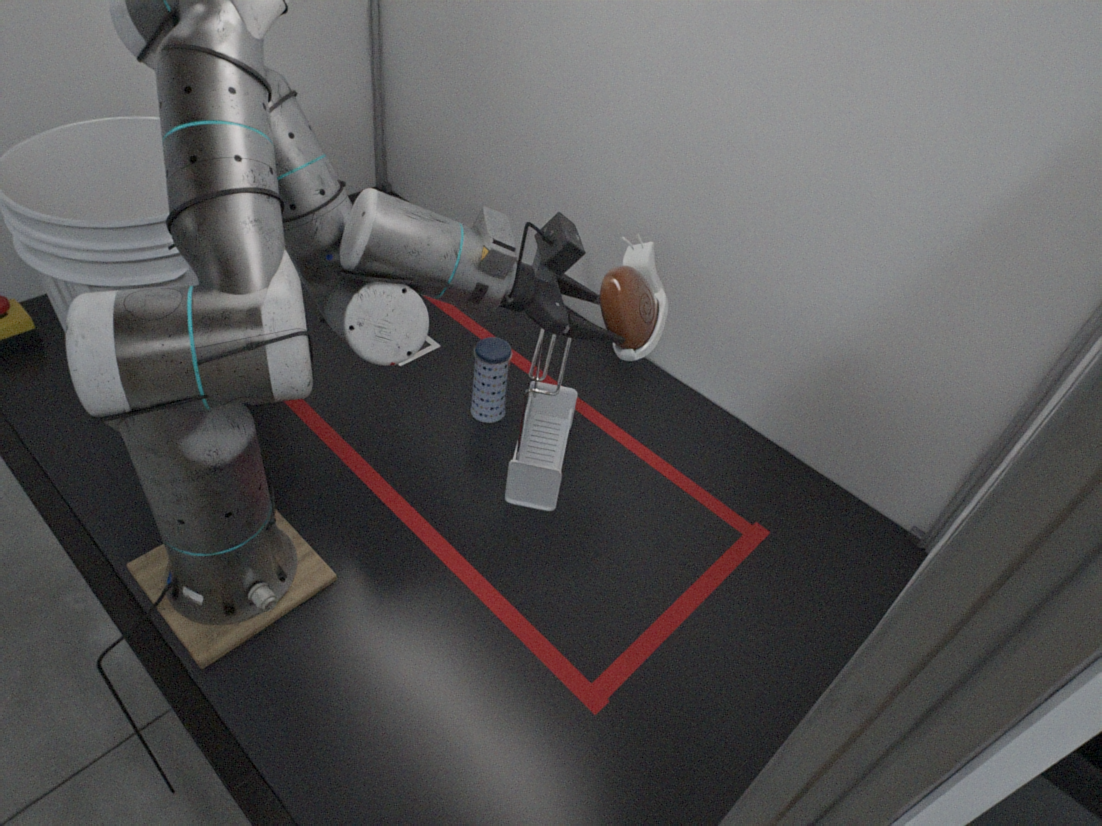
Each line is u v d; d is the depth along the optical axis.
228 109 0.723
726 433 1.280
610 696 0.917
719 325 1.250
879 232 0.995
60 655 1.635
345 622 0.947
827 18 0.924
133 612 0.928
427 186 1.645
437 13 1.390
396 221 0.848
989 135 0.858
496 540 1.065
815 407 1.188
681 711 0.913
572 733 0.879
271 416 1.188
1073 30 0.765
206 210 0.702
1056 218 0.848
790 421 1.234
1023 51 0.802
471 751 0.851
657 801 0.835
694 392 1.348
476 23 1.333
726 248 1.174
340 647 0.923
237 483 0.800
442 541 1.053
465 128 1.476
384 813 0.794
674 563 1.072
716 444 1.258
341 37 1.484
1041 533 0.087
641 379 1.358
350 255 0.849
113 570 0.966
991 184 0.878
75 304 0.665
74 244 0.920
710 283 1.225
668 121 1.146
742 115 1.058
